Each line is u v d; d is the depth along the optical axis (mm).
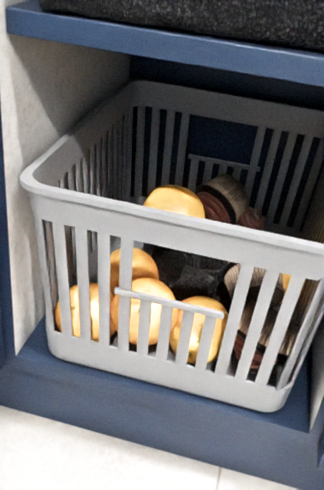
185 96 698
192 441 592
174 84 699
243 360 486
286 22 350
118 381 536
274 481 592
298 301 600
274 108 678
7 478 566
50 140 521
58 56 498
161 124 758
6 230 473
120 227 439
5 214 465
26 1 413
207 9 357
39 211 452
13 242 489
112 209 426
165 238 434
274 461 576
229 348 482
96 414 608
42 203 445
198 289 598
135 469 590
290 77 366
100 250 457
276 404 511
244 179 769
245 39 369
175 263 637
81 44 389
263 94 704
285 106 674
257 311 452
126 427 607
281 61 362
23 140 465
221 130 742
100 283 478
